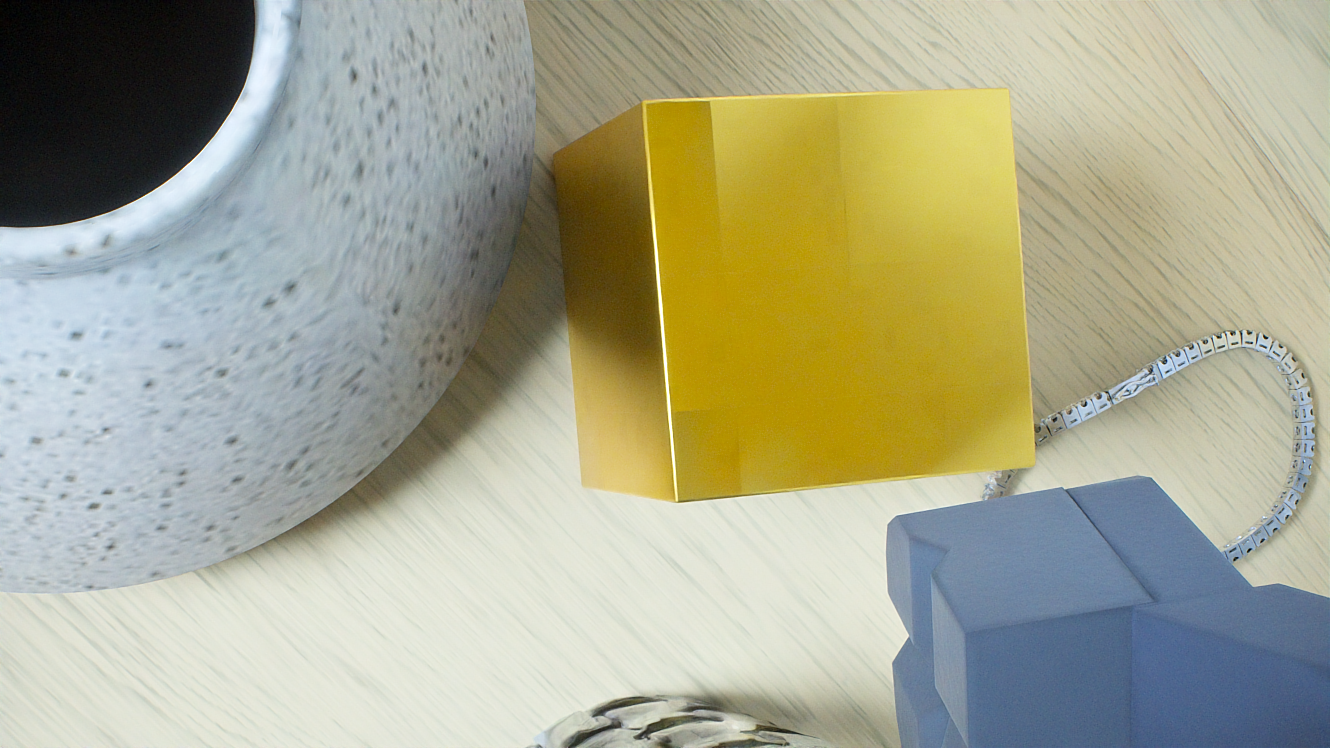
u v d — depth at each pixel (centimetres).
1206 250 35.2
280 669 31.3
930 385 27.8
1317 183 34.3
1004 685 9.1
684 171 26.5
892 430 27.7
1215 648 8.5
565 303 32.0
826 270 27.2
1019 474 34.6
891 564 10.5
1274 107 33.4
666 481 27.2
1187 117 34.8
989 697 9.1
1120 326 34.9
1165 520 9.7
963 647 9.0
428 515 31.7
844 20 32.8
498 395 31.9
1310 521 36.5
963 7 33.4
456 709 32.2
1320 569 36.6
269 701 31.3
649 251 26.7
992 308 28.0
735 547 33.3
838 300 27.3
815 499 33.6
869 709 34.3
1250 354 35.7
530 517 32.2
